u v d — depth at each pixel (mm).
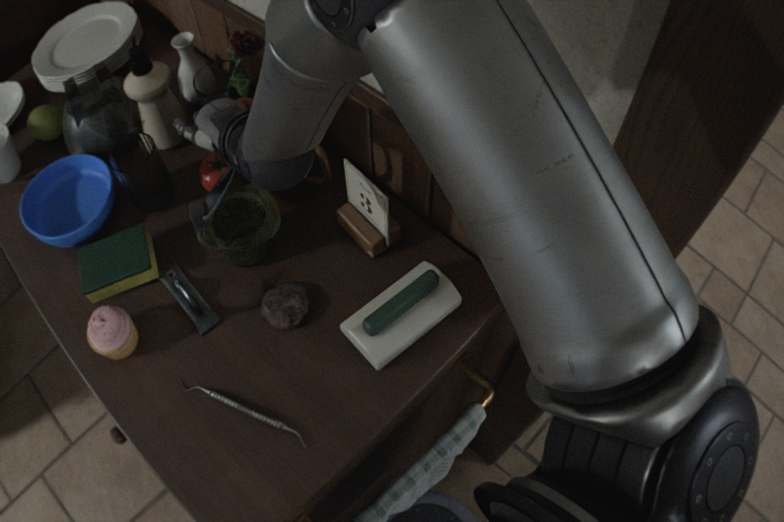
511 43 218
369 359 638
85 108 762
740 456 239
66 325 676
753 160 1836
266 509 570
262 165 492
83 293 666
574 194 221
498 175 226
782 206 1735
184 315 683
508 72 217
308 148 453
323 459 598
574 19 383
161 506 1312
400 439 853
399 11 219
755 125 311
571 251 223
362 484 880
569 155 221
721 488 233
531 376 293
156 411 623
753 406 251
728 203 1740
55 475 1337
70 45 901
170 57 918
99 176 784
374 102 650
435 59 221
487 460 1345
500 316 788
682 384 219
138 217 755
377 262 715
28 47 1112
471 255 734
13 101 866
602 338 225
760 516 1237
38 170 806
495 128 221
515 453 1378
